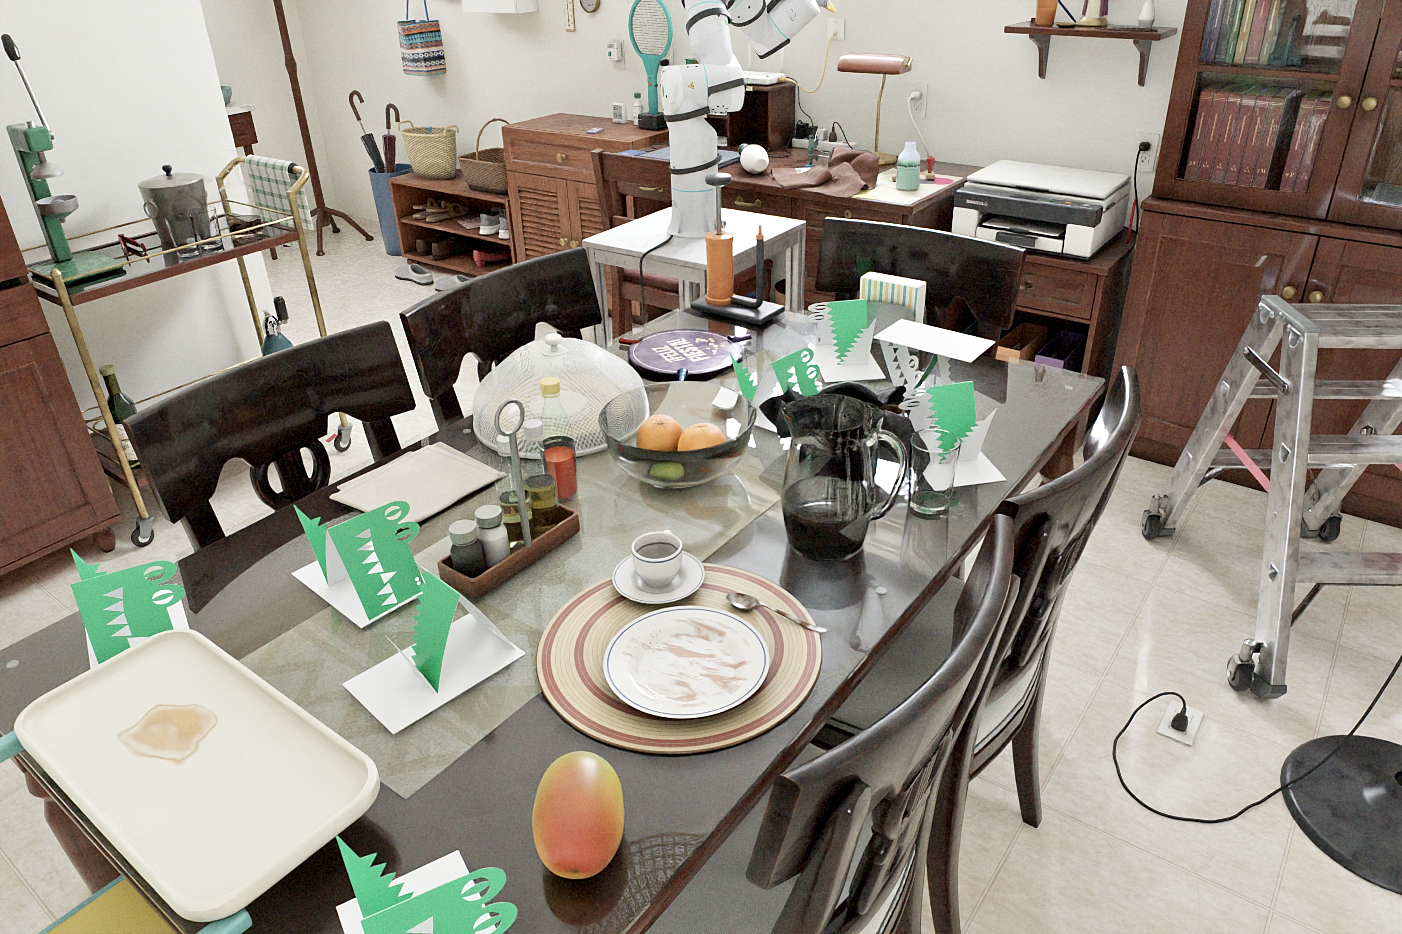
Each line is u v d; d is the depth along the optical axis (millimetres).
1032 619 1330
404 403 1676
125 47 2709
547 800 854
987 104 3137
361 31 4867
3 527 2397
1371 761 1853
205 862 819
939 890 1486
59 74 2594
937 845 1447
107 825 840
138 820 860
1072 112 2987
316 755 926
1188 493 2453
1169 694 1959
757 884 828
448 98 4683
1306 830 1742
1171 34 2674
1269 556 2014
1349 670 2122
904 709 805
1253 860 1702
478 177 4331
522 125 4012
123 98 2745
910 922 1332
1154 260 2686
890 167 3229
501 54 4349
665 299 3175
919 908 1348
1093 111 2949
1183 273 2654
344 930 816
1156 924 1601
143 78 2773
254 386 1504
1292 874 1672
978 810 1825
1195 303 2668
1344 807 1760
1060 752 1945
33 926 1646
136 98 2773
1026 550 1128
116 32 2679
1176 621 2293
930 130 3292
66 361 2821
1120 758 1925
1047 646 1585
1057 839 1760
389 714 1045
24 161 2434
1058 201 2754
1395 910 1600
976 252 1966
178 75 2849
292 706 969
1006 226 2848
